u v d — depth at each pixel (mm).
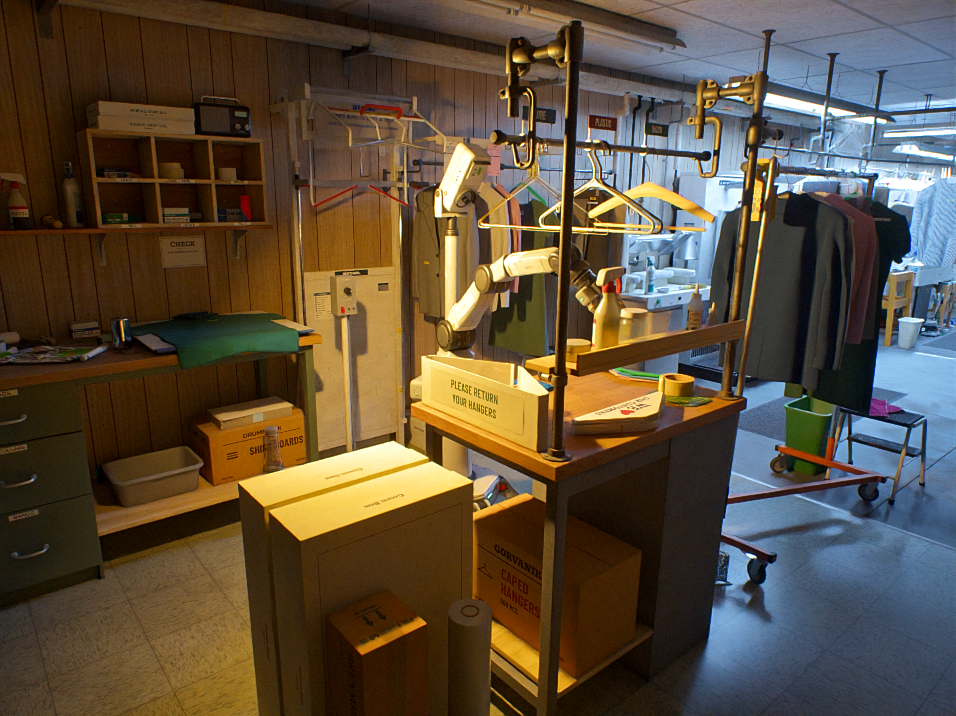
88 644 2239
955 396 5225
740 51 4213
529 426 1634
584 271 1870
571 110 1396
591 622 1832
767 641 2295
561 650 1859
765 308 2741
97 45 2781
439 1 2914
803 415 3639
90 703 1978
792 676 2125
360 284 3517
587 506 2190
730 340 2042
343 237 3708
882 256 3019
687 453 1960
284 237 3486
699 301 1926
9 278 2747
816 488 3198
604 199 4311
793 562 2800
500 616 2064
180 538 2942
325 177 3566
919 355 6618
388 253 3919
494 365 1913
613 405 2007
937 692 2057
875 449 4088
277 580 1537
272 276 3486
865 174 3049
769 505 3324
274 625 1607
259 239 3401
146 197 2955
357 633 1374
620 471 1760
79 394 3006
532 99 1484
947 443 4200
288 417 3218
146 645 2239
